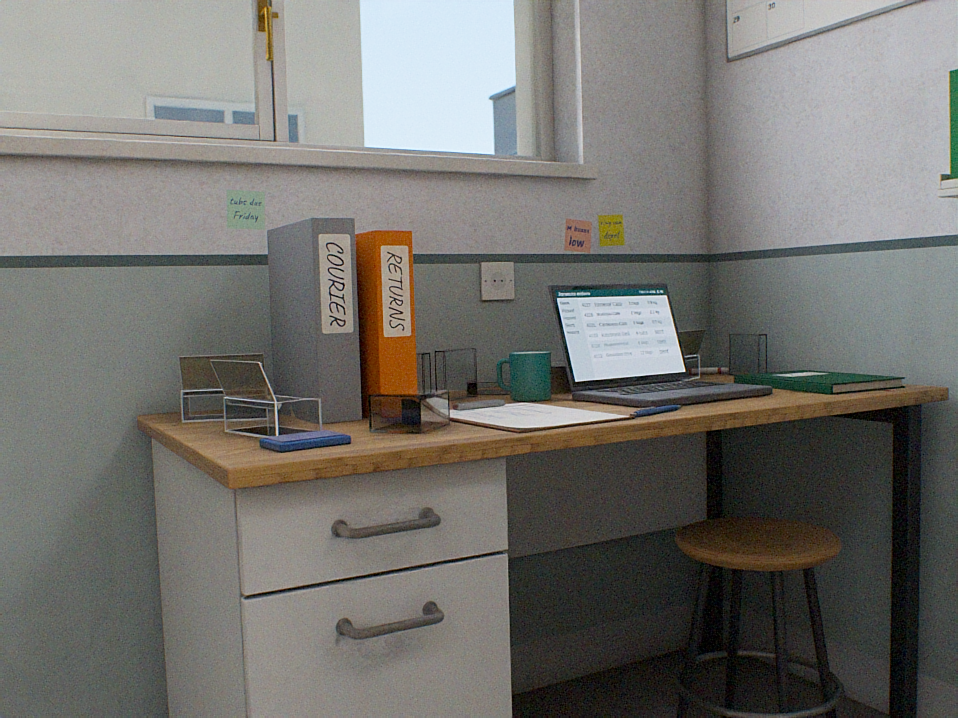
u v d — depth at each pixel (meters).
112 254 1.719
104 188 1.707
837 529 2.116
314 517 1.228
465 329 2.089
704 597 1.814
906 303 1.925
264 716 1.206
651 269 2.340
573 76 2.238
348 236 1.547
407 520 1.295
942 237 1.842
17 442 1.654
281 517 1.206
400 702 1.302
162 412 1.776
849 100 2.018
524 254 2.156
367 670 1.275
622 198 2.286
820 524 2.159
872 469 2.023
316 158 1.880
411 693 1.310
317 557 1.233
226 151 1.792
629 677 2.275
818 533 1.820
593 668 2.309
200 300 1.802
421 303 2.033
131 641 1.766
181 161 1.767
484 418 1.506
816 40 2.085
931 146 1.851
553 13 2.295
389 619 1.288
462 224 2.074
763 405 1.611
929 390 1.787
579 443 1.385
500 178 2.116
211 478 1.302
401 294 1.573
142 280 1.747
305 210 1.897
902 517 1.848
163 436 1.504
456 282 2.073
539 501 2.103
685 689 1.809
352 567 1.258
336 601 1.249
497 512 1.366
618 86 2.266
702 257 2.421
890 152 1.936
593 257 2.251
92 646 1.731
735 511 2.403
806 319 2.162
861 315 2.026
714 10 2.360
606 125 2.253
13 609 1.661
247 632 1.191
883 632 2.018
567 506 2.142
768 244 2.252
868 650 2.056
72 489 1.703
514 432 1.371
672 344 1.953
